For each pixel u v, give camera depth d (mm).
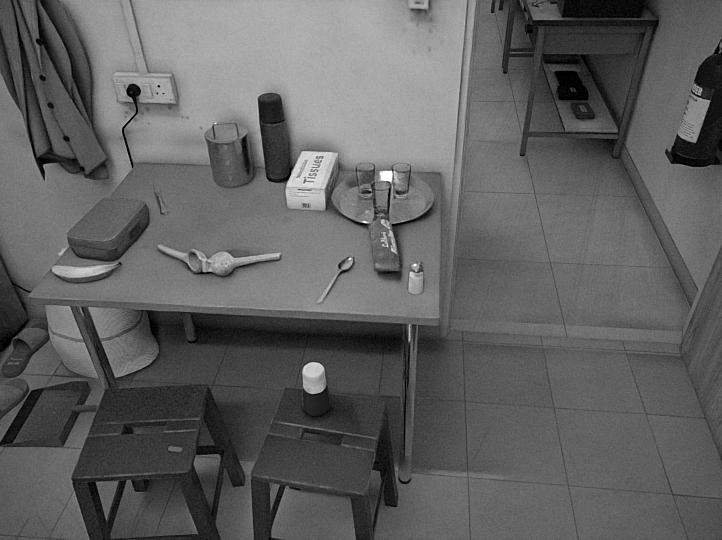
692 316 2254
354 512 1427
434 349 2391
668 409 2144
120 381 2295
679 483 1921
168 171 2014
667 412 2134
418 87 1818
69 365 2282
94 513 1509
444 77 1793
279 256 1612
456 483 1932
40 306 2530
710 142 2277
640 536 1790
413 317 1441
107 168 2099
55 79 1757
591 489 1909
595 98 3840
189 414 1570
